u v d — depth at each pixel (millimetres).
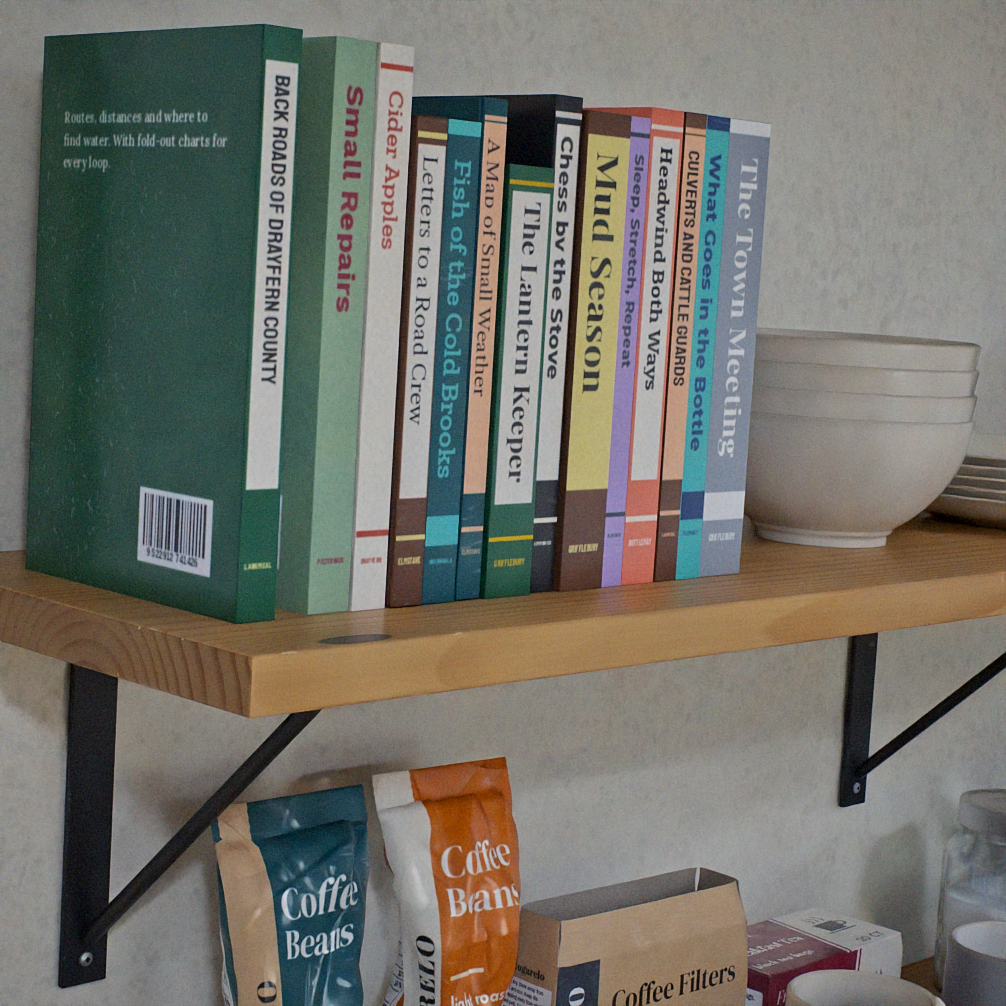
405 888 1018
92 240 834
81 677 955
